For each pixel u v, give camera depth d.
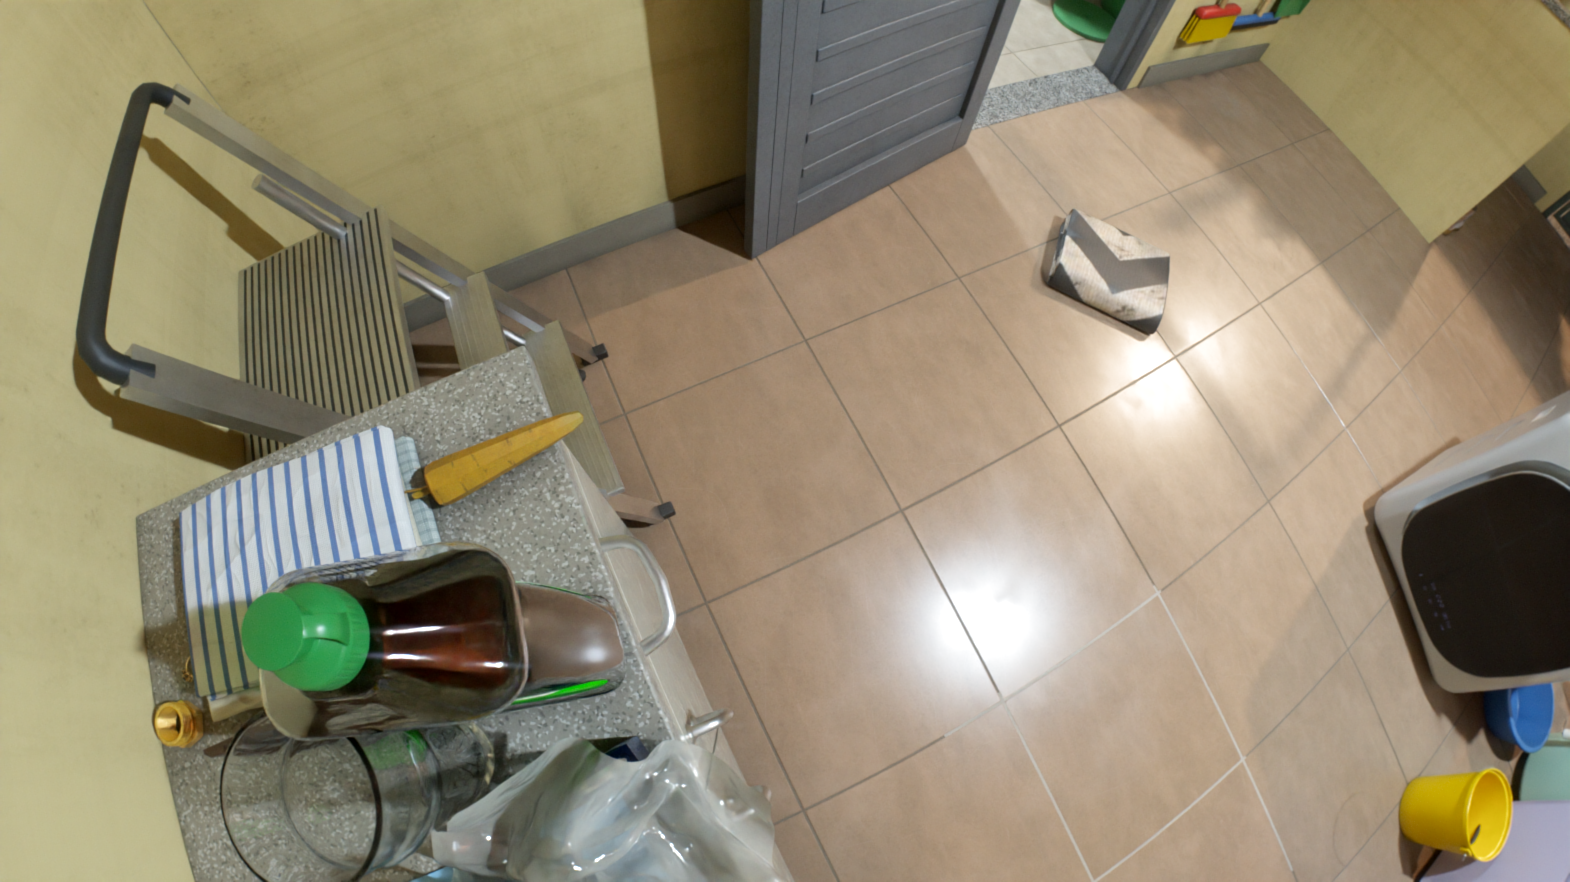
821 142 1.348
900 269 1.544
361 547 0.370
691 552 1.251
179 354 0.559
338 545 0.371
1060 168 1.712
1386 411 1.351
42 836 0.205
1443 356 1.431
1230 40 1.864
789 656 1.159
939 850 0.985
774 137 1.209
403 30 0.861
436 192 1.178
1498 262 1.632
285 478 0.392
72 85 0.442
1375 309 1.508
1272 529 1.226
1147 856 0.940
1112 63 1.873
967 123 1.631
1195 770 1.008
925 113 1.491
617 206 1.458
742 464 1.330
